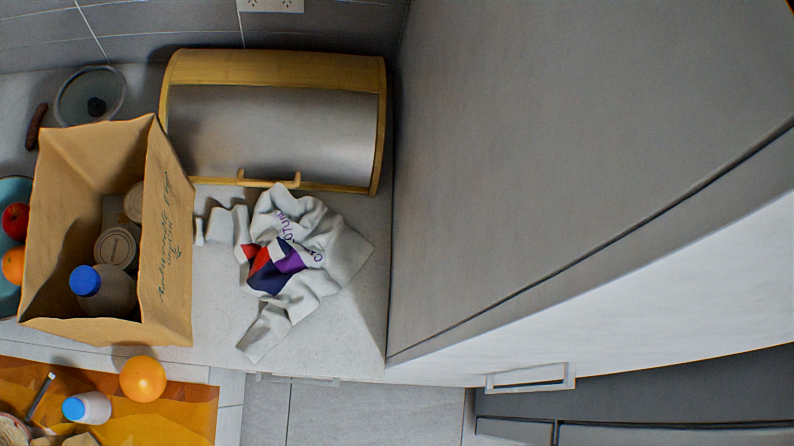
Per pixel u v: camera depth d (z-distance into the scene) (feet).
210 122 2.840
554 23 0.818
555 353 1.638
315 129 2.809
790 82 0.251
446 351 1.766
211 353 2.983
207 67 2.824
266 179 3.111
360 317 2.989
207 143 2.902
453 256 1.634
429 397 5.681
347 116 2.775
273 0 2.670
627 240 0.623
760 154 0.325
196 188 3.193
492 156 1.260
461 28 1.532
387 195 3.131
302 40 3.075
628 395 2.481
